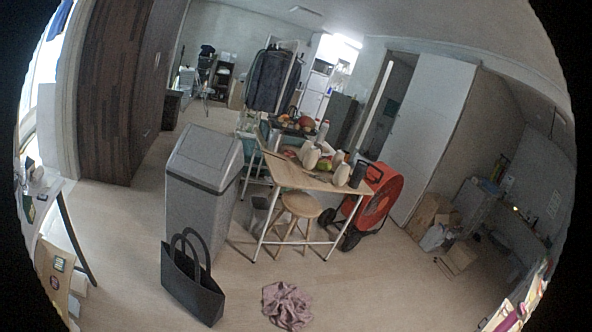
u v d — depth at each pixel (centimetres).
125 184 163.1
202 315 93.6
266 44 513.0
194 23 444.6
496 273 202.5
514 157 303.8
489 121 221.7
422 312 138.3
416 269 188.9
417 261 201.0
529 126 267.6
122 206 143.9
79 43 92.6
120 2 97.0
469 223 242.8
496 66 152.4
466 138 217.8
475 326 118.6
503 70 144.6
